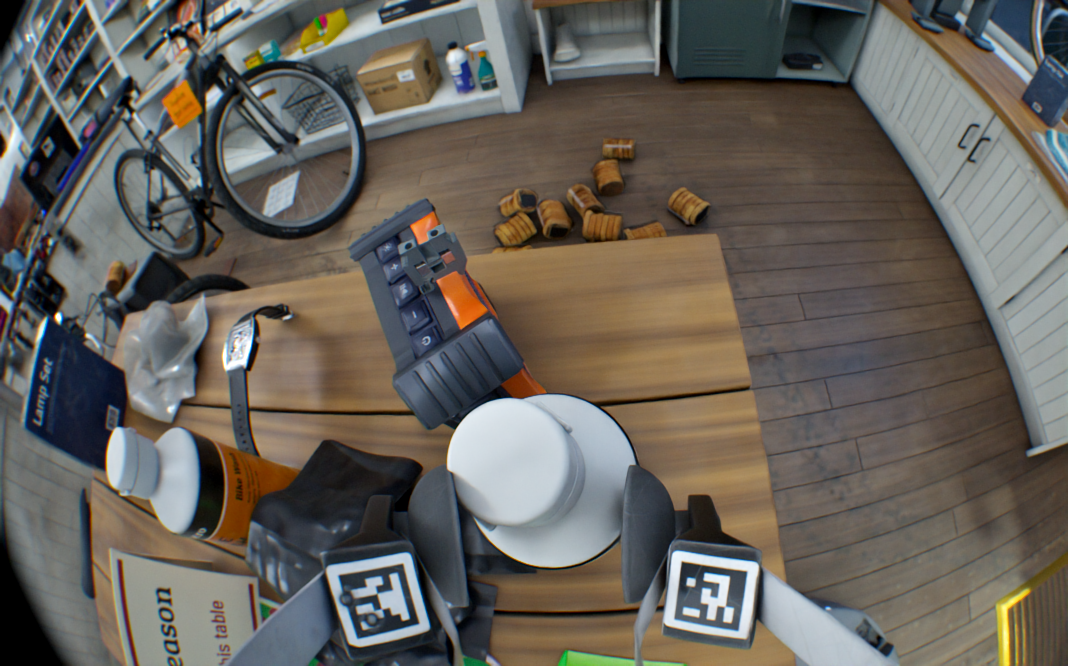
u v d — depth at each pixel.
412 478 0.224
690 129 1.560
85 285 0.665
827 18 1.702
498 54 1.381
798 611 0.057
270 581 0.135
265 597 0.192
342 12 1.177
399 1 1.129
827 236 1.294
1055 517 0.775
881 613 0.729
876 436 0.965
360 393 0.296
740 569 0.070
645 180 1.410
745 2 1.351
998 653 0.595
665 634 0.070
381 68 1.350
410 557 0.063
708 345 0.322
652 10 1.582
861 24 1.445
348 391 0.296
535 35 1.815
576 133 1.548
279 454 0.261
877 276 1.218
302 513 0.163
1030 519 0.790
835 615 0.624
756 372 1.063
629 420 0.293
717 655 0.207
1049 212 0.793
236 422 0.217
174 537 0.190
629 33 1.847
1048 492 0.821
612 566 0.240
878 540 0.828
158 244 1.143
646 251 0.367
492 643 0.207
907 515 0.853
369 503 0.079
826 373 1.059
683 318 0.334
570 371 0.311
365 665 0.177
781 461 0.944
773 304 1.166
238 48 1.008
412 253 0.168
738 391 0.304
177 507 0.099
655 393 0.303
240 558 0.205
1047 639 0.564
